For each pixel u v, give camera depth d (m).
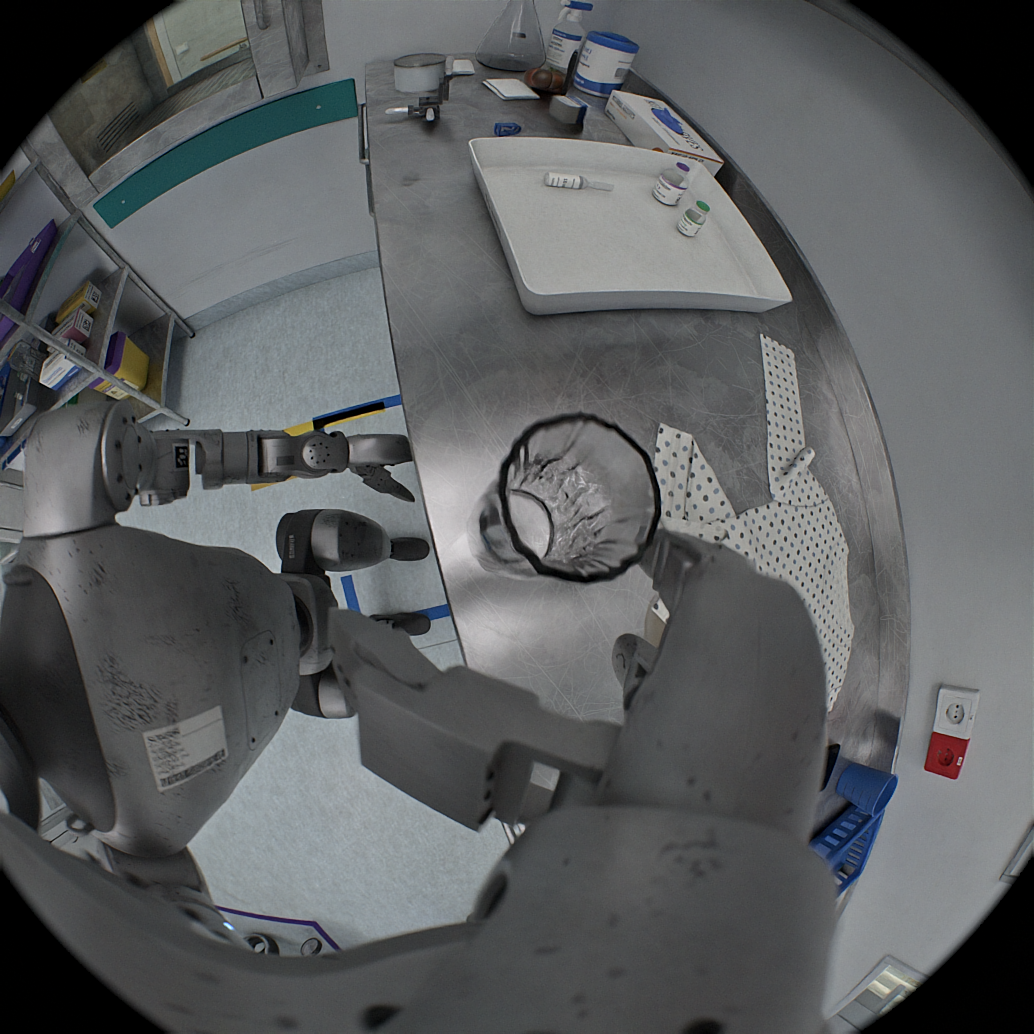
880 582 0.408
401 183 0.373
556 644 0.344
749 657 0.055
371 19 0.263
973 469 0.230
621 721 0.345
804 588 0.388
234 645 0.215
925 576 0.331
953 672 0.263
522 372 0.365
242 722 0.204
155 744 0.120
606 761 0.060
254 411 1.175
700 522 0.371
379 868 1.059
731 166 0.408
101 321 0.593
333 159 0.712
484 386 0.359
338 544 0.516
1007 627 0.171
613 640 0.352
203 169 0.501
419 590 1.202
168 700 0.138
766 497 0.392
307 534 0.496
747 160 0.383
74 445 0.108
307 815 1.050
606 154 0.384
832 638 0.391
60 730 0.069
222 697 0.184
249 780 1.031
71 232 0.325
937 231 0.151
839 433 0.427
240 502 1.141
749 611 0.066
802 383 0.423
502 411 0.358
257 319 1.202
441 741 0.065
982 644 0.214
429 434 0.347
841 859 0.364
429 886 1.075
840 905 0.316
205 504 1.119
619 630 0.354
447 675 0.083
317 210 0.893
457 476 0.347
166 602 0.155
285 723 1.088
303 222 0.918
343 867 1.036
